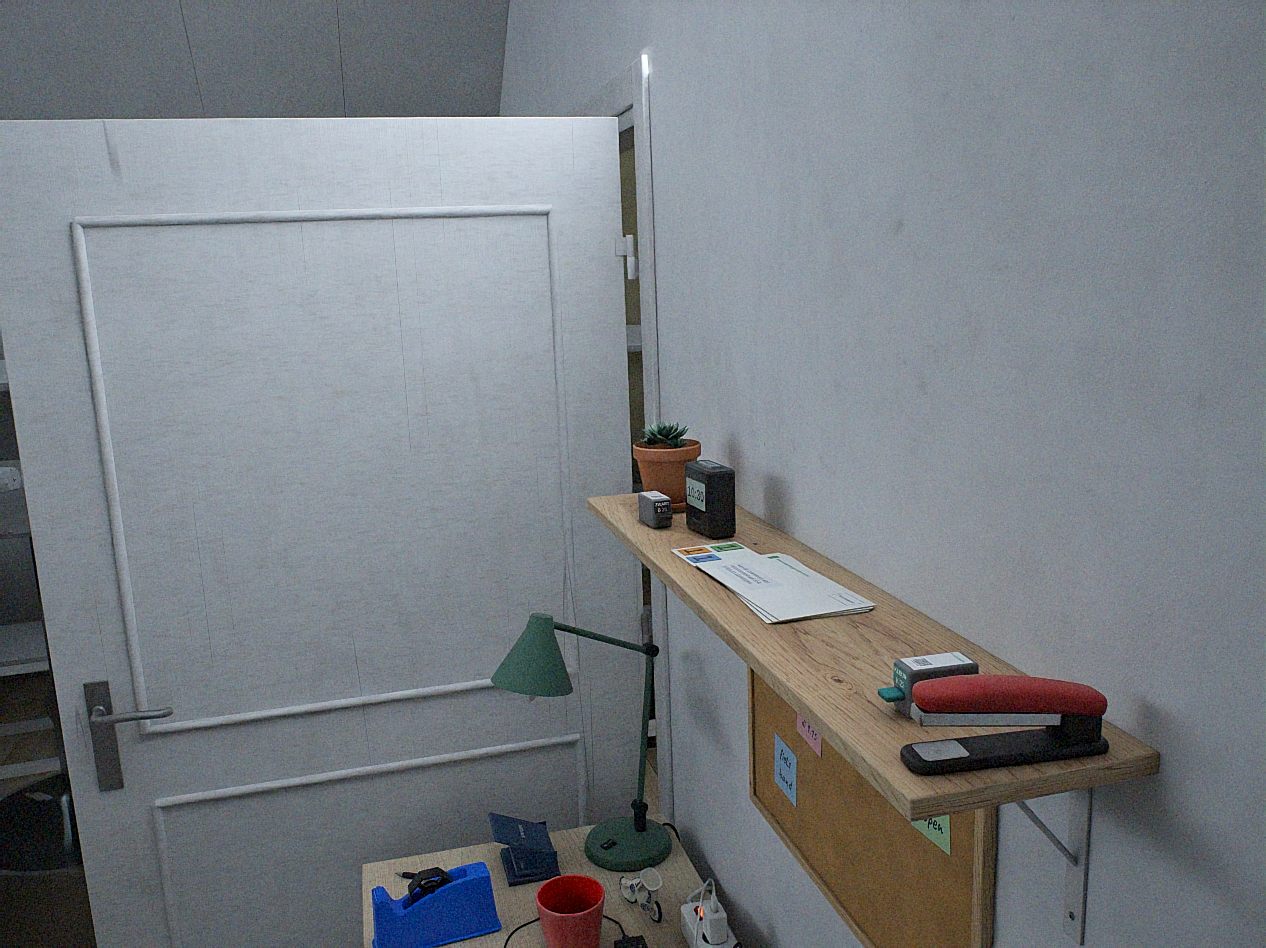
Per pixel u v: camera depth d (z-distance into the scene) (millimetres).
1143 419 728
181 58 3055
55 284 1681
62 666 1784
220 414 1785
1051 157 798
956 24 904
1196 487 686
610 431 1982
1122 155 725
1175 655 718
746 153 1399
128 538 1778
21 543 4788
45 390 1704
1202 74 651
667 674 2005
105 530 1766
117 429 1744
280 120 1731
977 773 719
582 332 1934
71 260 1681
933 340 986
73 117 3159
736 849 1700
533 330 1908
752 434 1469
